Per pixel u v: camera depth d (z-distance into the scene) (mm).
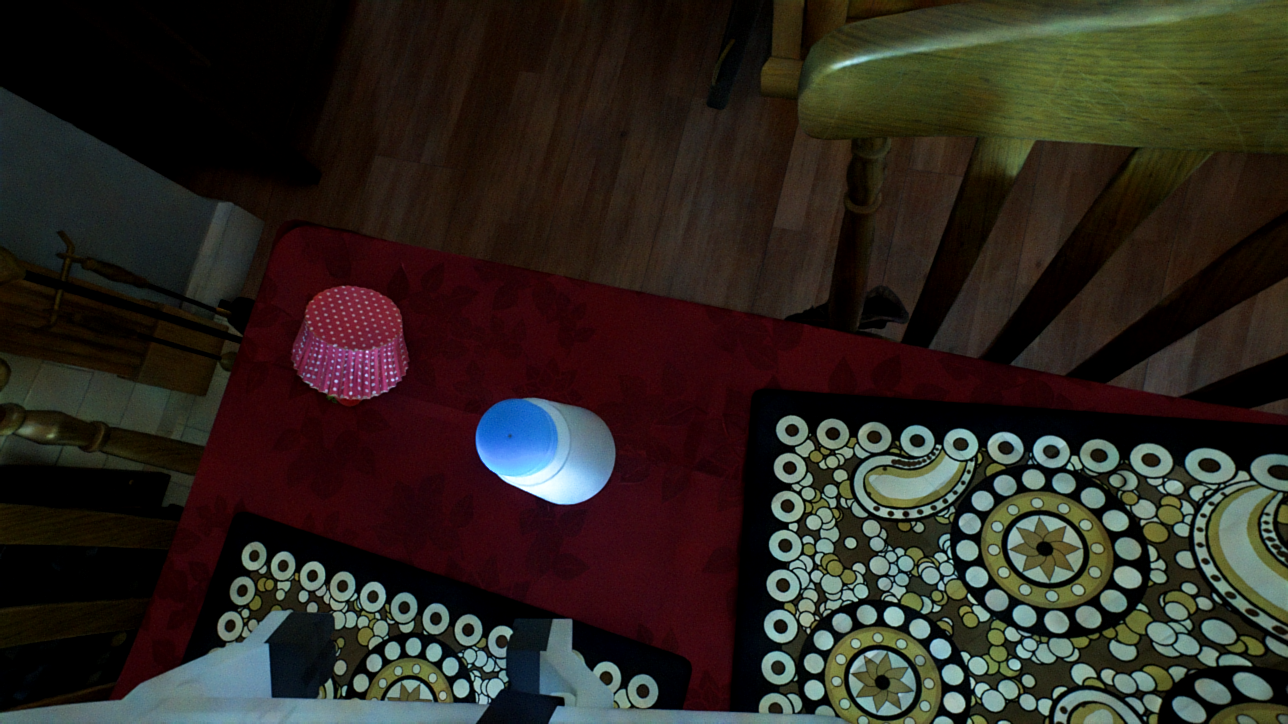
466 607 443
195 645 472
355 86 1439
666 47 1325
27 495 1083
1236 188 1105
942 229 1172
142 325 1182
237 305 1193
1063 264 498
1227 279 463
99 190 1115
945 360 421
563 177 1317
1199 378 1066
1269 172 1103
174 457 645
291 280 514
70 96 1244
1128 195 437
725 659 414
